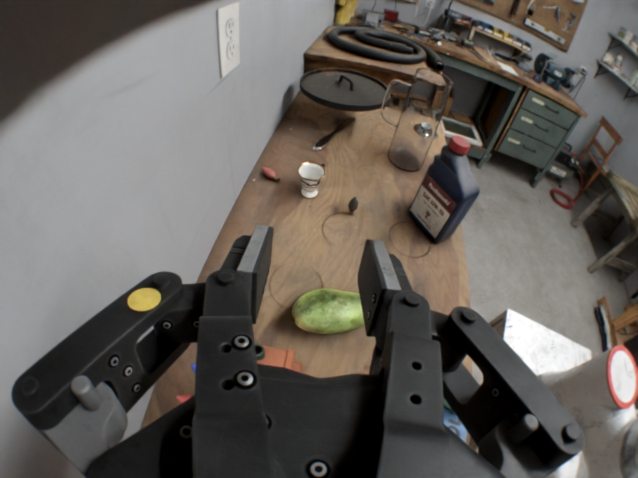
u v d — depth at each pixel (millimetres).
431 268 577
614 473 189
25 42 95
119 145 239
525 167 2476
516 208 2061
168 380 397
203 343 56
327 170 720
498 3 1581
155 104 276
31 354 155
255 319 100
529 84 1577
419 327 77
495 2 1585
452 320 82
